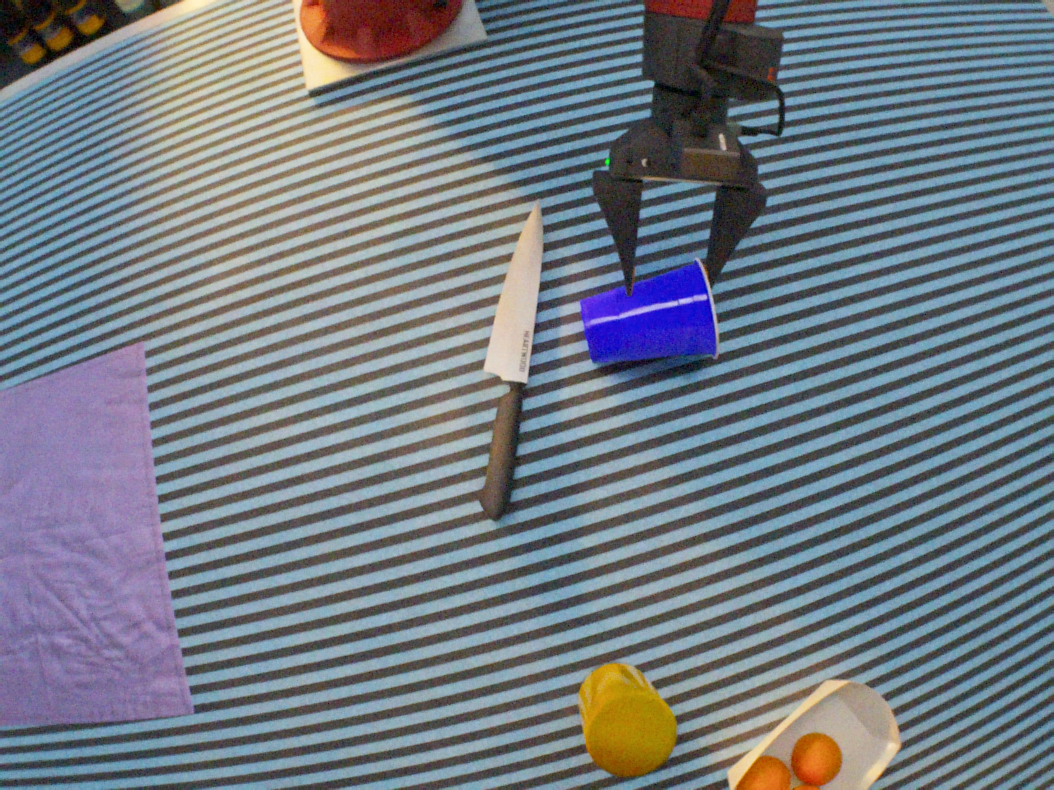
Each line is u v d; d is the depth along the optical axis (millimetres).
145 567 609
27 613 600
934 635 570
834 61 711
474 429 630
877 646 572
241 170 701
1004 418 613
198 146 711
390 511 616
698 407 628
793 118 693
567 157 688
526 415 631
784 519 602
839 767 508
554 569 601
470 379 640
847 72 707
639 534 605
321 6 694
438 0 685
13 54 1678
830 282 650
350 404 639
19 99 752
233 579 606
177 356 656
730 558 597
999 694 552
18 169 723
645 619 588
